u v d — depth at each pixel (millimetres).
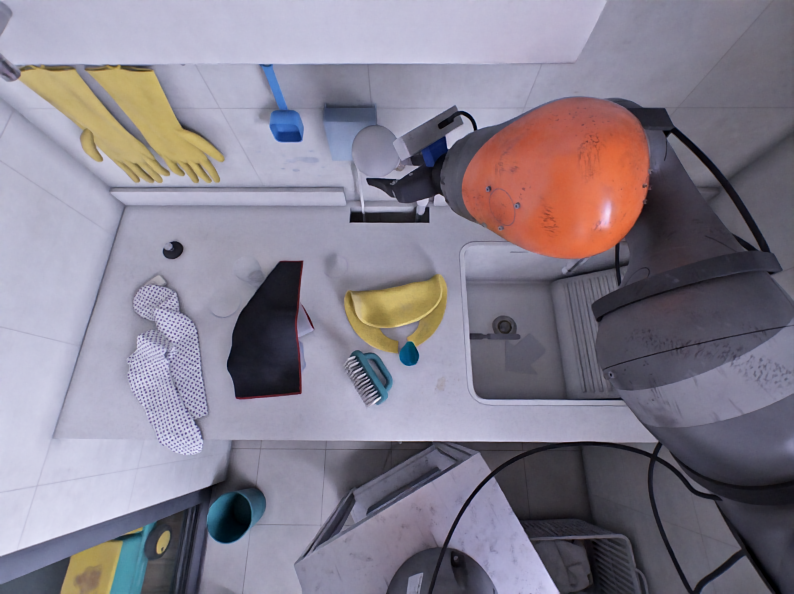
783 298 234
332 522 975
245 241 923
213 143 769
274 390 792
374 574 719
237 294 873
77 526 824
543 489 1522
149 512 1136
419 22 241
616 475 1319
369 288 876
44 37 252
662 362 248
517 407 778
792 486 247
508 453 1571
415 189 445
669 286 256
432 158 435
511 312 1089
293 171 854
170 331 820
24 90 648
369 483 1409
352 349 824
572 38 251
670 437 268
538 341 1058
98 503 882
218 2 230
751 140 753
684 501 1006
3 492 669
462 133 739
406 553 731
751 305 228
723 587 885
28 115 701
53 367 765
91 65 602
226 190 906
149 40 254
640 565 1187
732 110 681
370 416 774
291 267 893
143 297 856
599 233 257
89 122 660
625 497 1266
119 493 948
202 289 878
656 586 1114
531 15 237
